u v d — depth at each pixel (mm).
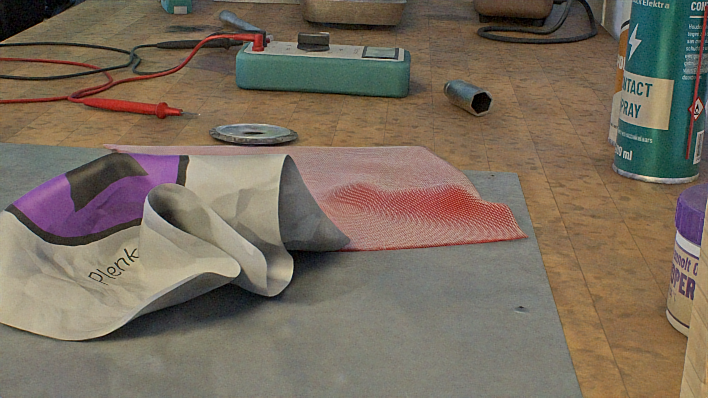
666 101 879
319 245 686
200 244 602
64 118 1007
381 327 604
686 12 859
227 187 611
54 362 547
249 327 597
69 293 592
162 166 617
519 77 1281
